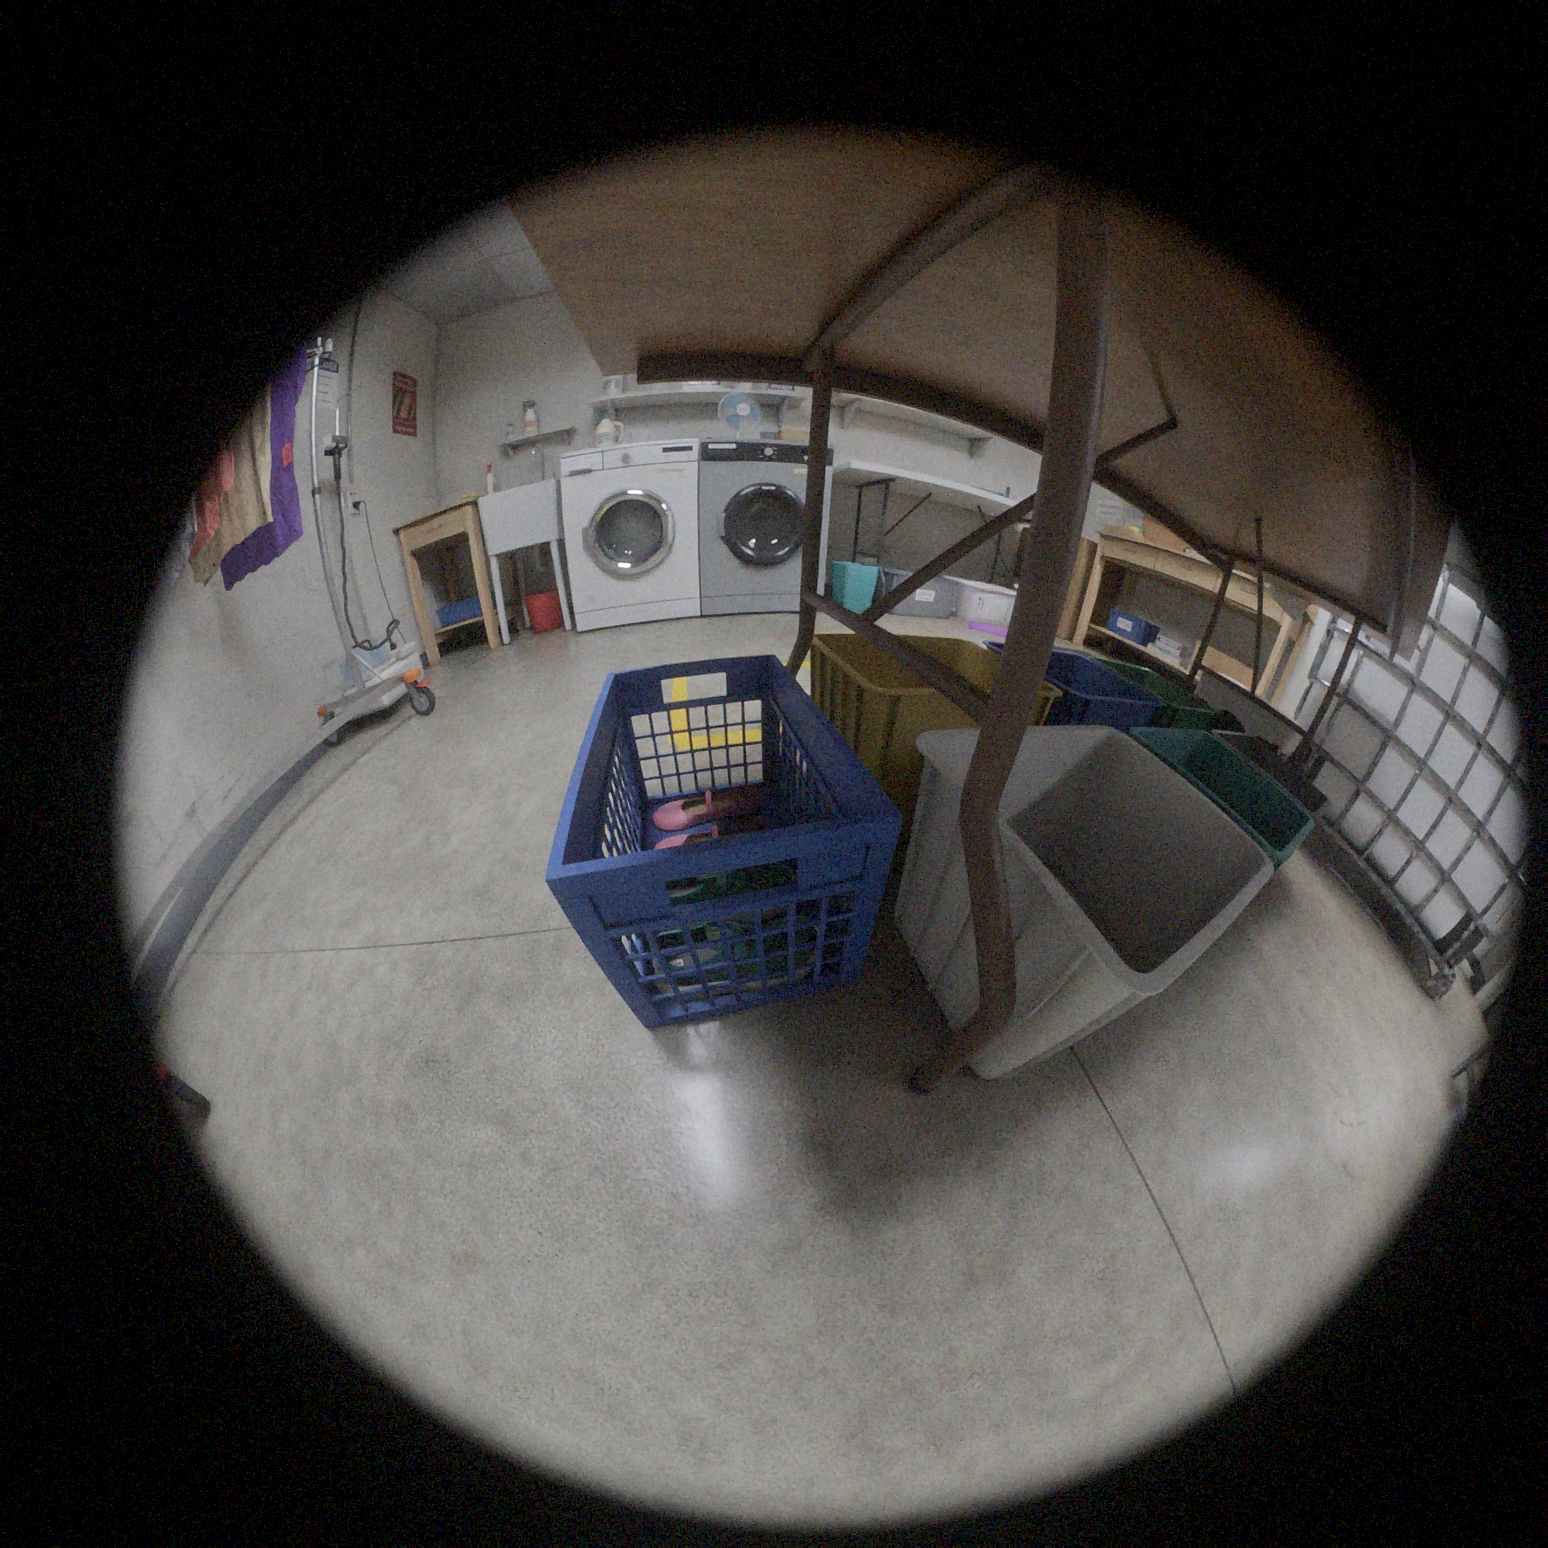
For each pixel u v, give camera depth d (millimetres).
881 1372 131
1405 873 373
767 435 1765
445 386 761
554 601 1818
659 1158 287
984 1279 200
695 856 255
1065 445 101
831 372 290
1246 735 657
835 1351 151
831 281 146
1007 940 230
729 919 508
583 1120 300
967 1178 285
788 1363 139
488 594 1539
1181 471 339
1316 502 149
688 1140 306
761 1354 145
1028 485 2326
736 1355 141
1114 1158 275
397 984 349
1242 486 258
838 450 1964
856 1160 305
